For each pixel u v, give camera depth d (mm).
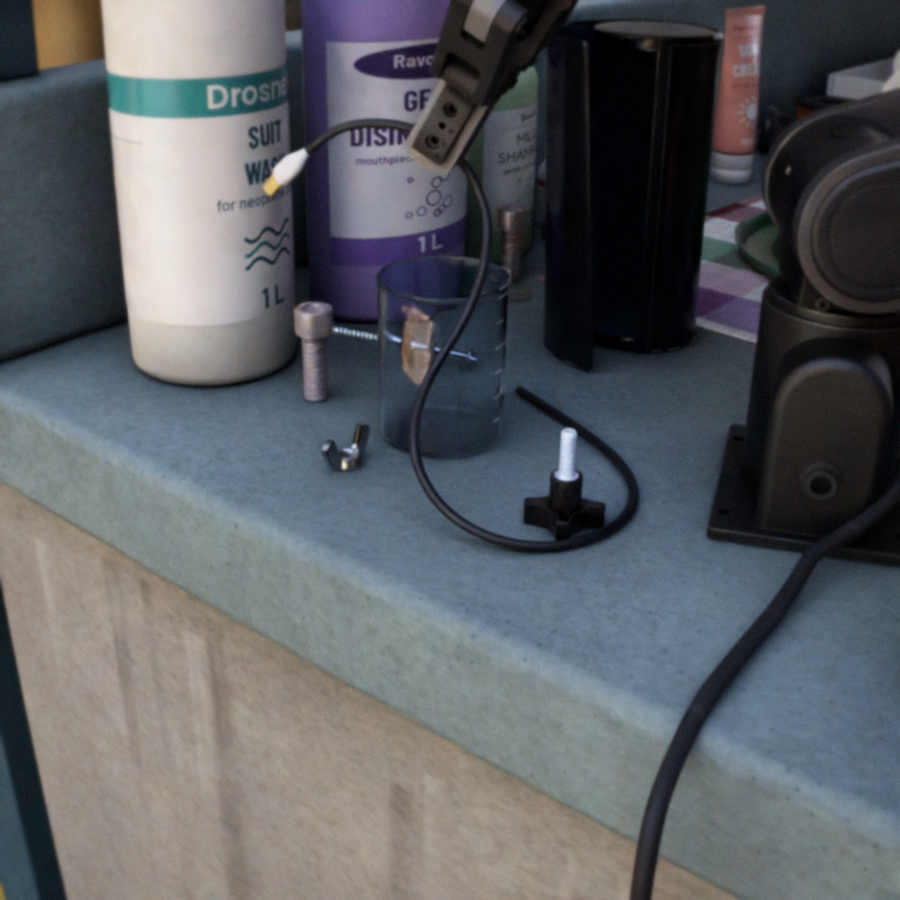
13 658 900
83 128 620
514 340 668
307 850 591
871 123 475
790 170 467
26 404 588
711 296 735
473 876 508
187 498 516
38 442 586
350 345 657
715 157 986
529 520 488
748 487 509
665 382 620
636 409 590
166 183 556
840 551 467
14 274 616
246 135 555
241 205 567
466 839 502
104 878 779
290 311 619
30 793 951
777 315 477
